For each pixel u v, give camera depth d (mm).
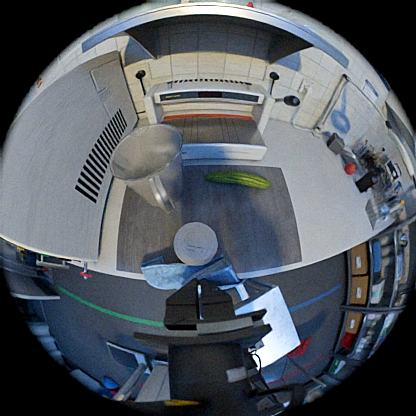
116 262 293
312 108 430
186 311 85
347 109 330
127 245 312
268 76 326
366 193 439
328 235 344
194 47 225
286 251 324
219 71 336
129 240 318
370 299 461
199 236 232
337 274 1080
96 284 961
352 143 549
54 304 644
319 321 869
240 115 412
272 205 371
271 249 326
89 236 253
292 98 221
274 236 339
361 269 797
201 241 229
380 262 526
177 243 226
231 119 399
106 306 887
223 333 69
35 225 87
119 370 483
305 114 479
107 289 963
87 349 499
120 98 305
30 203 75
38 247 87
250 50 229
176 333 68
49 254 114
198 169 403
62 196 165
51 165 121
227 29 143
